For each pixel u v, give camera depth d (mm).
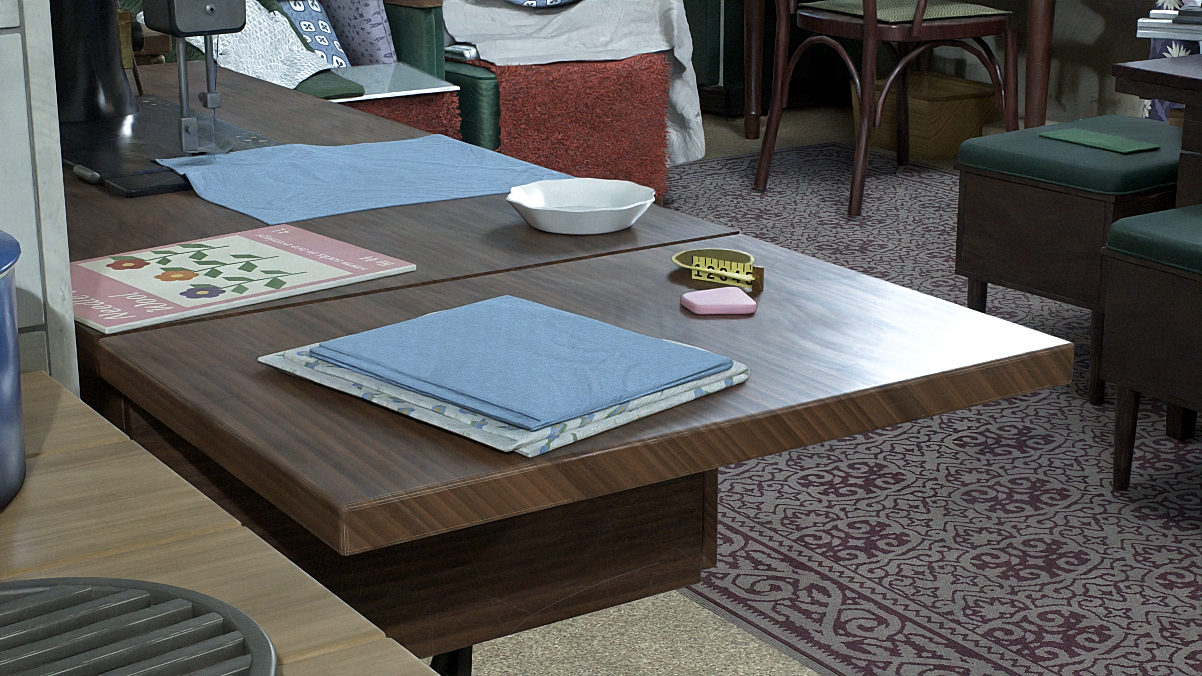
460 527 885
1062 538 2820
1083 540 2813
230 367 1035
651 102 4555
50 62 994
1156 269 2836
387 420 955
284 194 1432
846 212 4805
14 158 977
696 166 5336
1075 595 2630
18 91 970
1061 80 5852
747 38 5650
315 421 953
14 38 963
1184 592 2638
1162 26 3412
